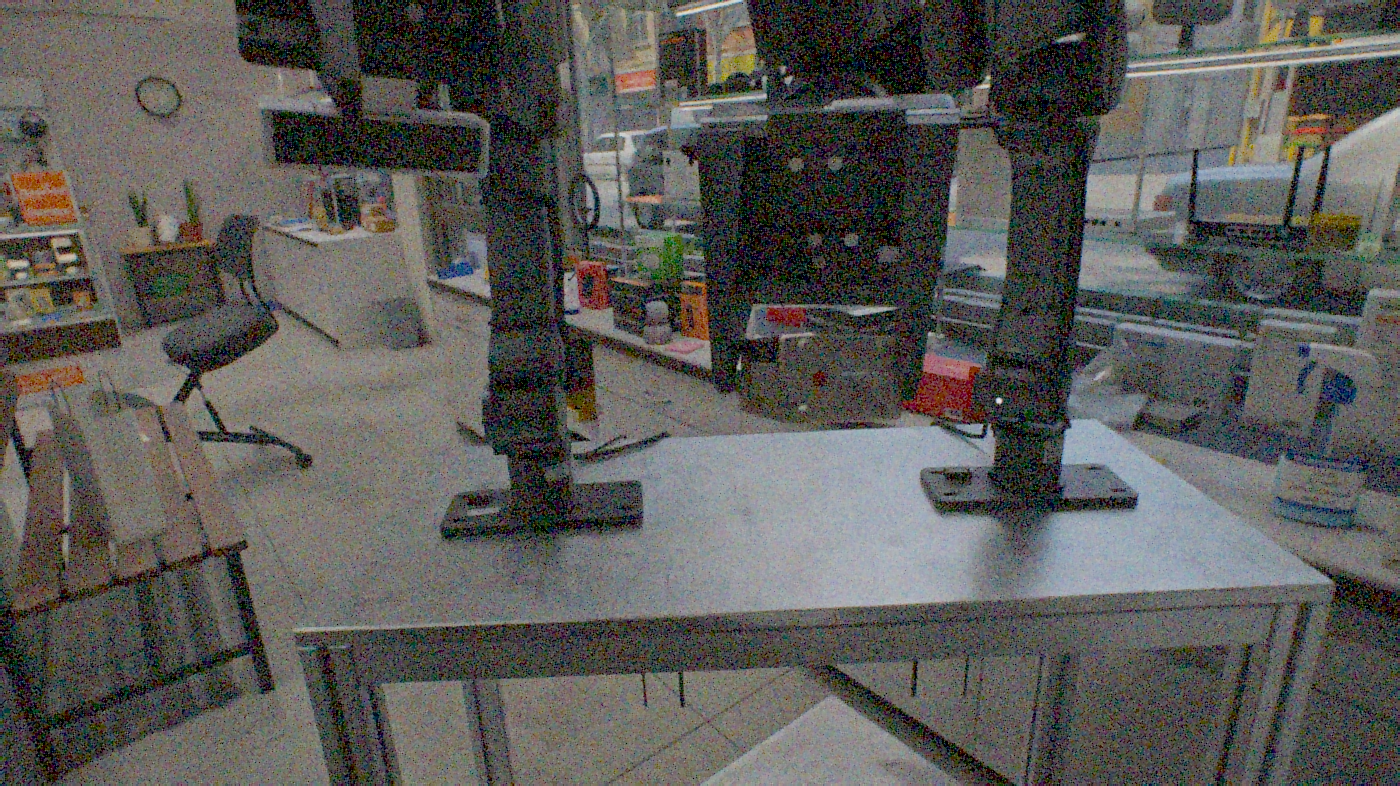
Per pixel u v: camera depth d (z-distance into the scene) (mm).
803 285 389
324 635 564
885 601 569
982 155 1659
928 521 681
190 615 2167
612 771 1575
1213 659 1073
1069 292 596
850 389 259
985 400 685
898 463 802
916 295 264
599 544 667
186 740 1703
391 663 575
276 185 6370
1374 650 924
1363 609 923
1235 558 603
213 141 6024
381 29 250
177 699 1834
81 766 1645
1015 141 610
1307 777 1013
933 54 409
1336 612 945
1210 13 1251
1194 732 1117
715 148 290
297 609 2177
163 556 1654
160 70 5719
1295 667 589
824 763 475
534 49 219
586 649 574
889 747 485
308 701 1809
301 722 1743
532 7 225
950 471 734
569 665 578
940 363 1458
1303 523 1032
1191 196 1272
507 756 1018
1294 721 604
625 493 738
